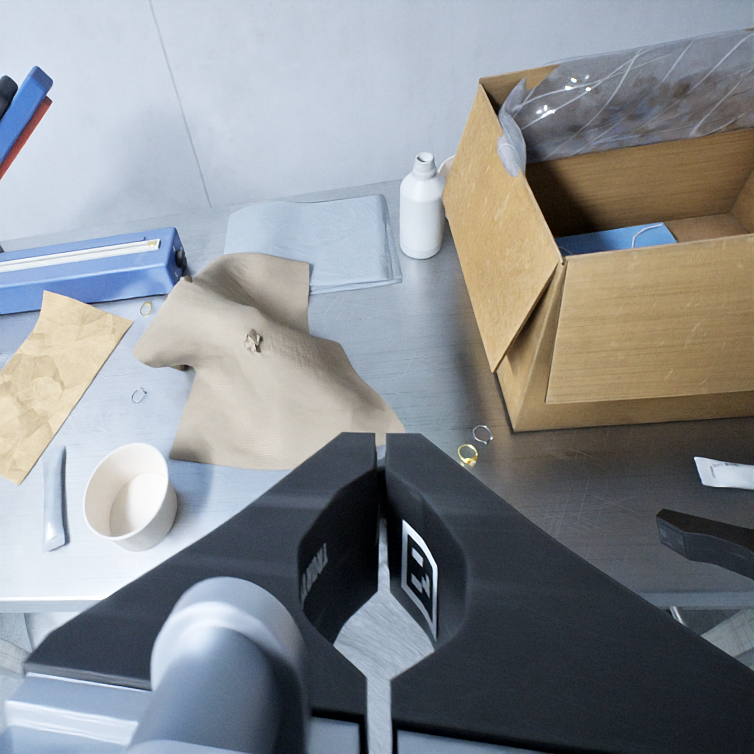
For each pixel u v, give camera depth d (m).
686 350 0.392
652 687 0.051
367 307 0.666
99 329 0.743
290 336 0.562
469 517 0.084
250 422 0.585
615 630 0.058
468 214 0.542
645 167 0.596
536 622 0.061
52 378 0.701
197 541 0.083
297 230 0.771
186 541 0.523
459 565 0.077
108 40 0.743
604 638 0.057
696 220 0.633
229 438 0.586
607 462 0.487
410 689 0.053
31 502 0.588
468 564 0.072
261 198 0.920
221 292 0.620
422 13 0.700
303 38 0.729
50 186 0.923
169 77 0.777
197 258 0.799
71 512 0.570
